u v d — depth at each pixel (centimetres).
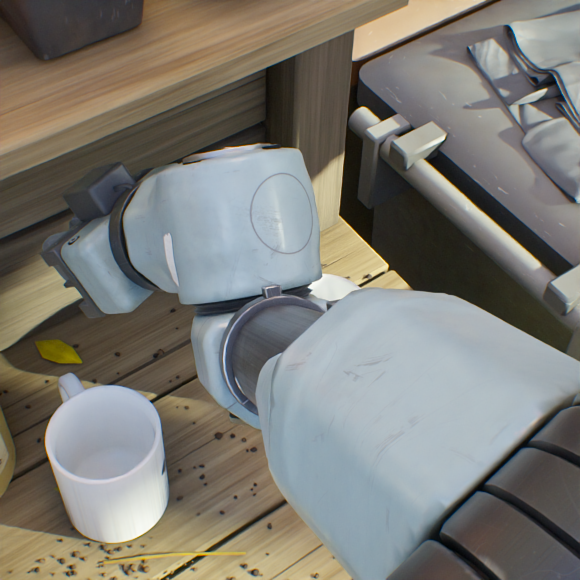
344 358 28.7
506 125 99.6
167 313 91.8
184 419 84.8
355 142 123.7
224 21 59.8
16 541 77.7
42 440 83.2
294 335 39.5
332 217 98.3
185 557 77.2
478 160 98.3
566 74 100.0
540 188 95.0
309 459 28.3
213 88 58.8
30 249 82.0
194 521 79.1
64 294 88.2
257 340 44.5
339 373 28.3
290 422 29.3
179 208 53.0
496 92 101.9
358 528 25.7
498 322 29.3
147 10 60.2
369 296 30.5
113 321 91.1
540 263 92.2
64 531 78.3
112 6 56.3
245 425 84.6
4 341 87.6
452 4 114.2
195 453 82.8
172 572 76.3
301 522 79.2
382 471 24.8
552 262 93.8
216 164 51.9
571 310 88.8
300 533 78.7
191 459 82.5
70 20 55.2
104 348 89.2
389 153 100.5
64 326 90.6
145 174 66.2
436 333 27.5
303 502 28.7
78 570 76.4
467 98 102.1
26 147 53.3
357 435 26.1
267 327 44.6
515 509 19.9
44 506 79.6
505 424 23.2
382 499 24.6
